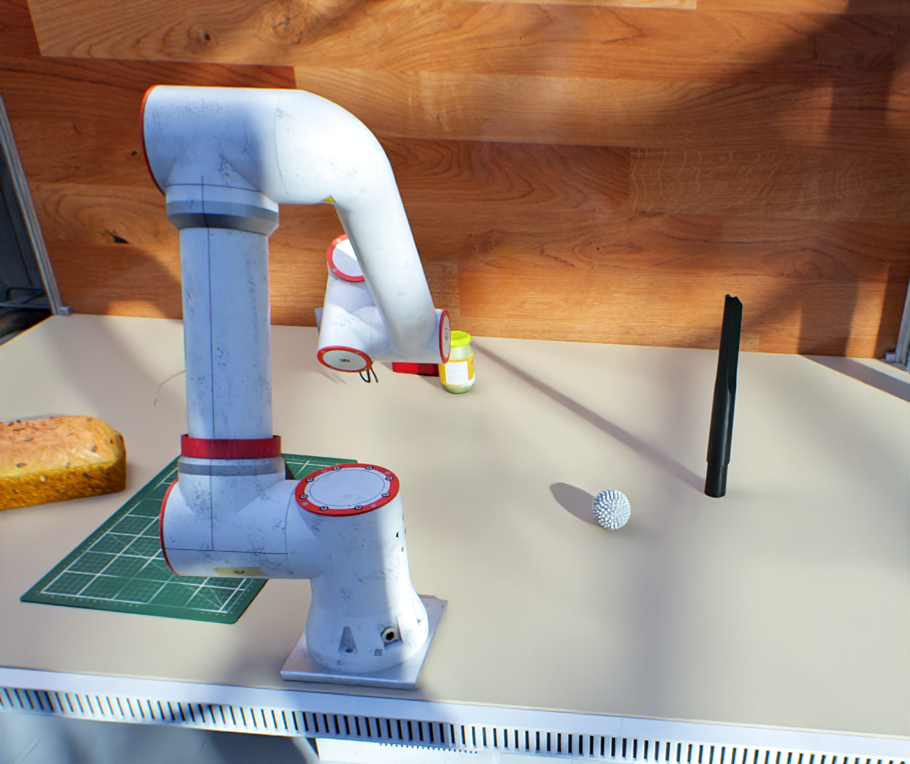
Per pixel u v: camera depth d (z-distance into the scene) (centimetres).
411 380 188.2
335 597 108.8
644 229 193.8
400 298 124.8
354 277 138.9
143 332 206.2
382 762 179.1
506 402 180.7
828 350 204.2
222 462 104.0
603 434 170.3
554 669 116.0
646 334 205.8
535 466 159.5
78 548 135.0
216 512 104.6
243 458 105.1
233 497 104.7
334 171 100.8
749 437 170.8
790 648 120.6
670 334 205.3
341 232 199.6
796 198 188.0
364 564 106.7
